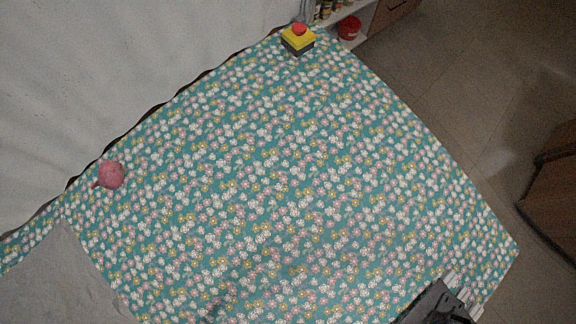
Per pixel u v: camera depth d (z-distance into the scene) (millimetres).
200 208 636
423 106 1770
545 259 1441
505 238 619
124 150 675
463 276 589
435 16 2094
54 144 517
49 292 547
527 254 1450
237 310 566
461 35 2042
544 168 1518
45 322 525
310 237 622
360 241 621
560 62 2018
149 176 656
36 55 355
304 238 621
